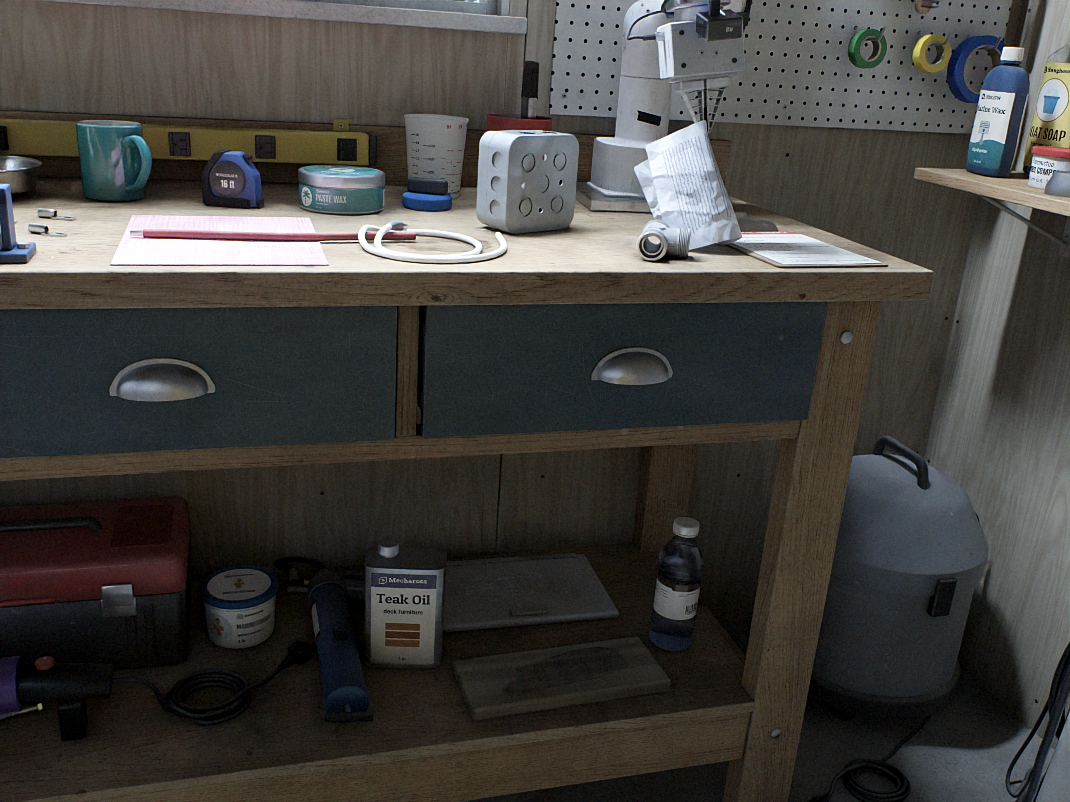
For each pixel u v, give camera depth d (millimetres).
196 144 1453
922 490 1728
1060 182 1451
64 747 1285
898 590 1689
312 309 1070
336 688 1346
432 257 1087
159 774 1251
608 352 1187
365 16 1475
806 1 1673
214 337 1052
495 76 1597
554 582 1725
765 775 1530
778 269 1183
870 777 1701
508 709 1395
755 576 2102
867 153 1830
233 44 1475
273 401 1093
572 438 1234
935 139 1860
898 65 1760
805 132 1781
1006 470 1889
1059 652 1782
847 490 1755
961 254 1965
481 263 1107
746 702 1468
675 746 1465
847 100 1756
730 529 2040
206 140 1455
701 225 1235
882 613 1717
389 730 1357
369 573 1438
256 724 1351
